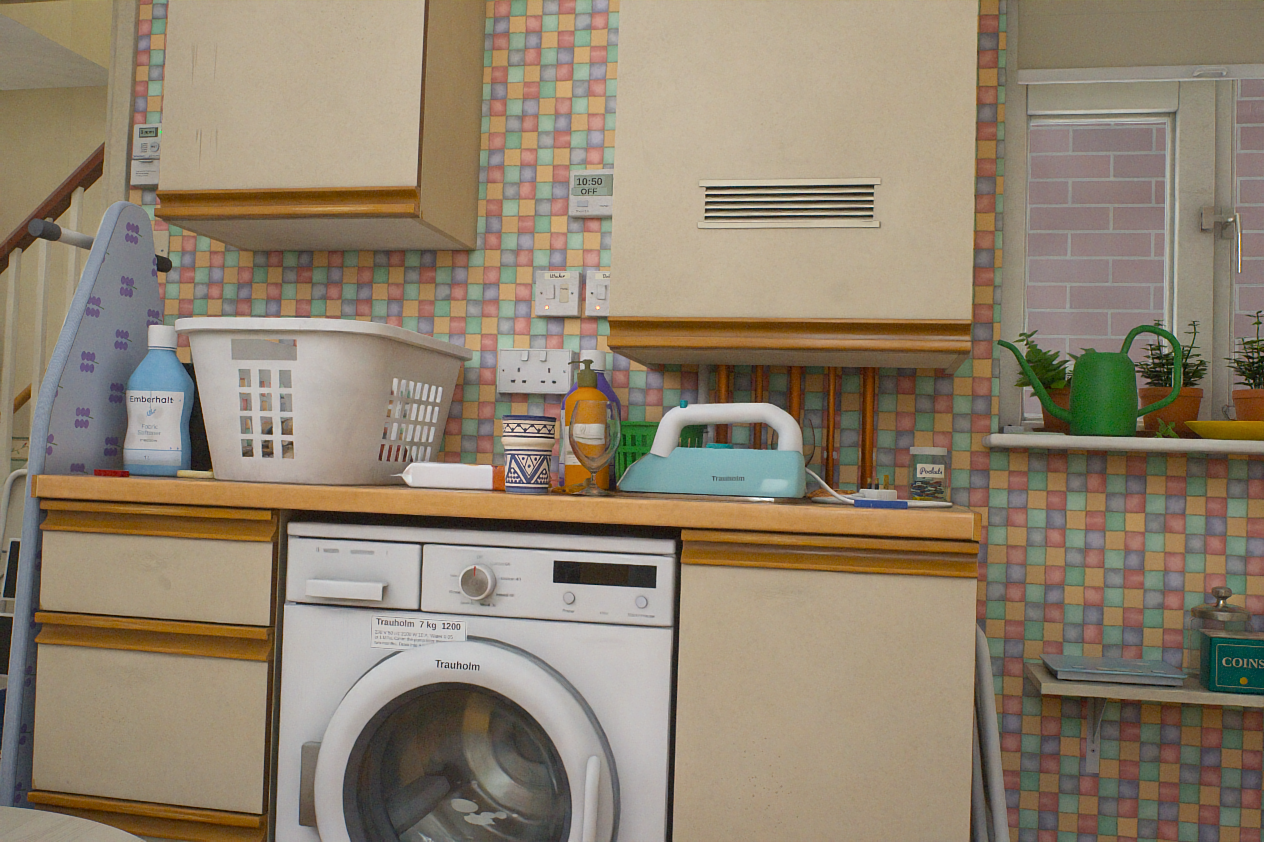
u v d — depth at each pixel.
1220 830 2.012
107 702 1.805
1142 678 1.881
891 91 1.801
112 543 1.814
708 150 1.855
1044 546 2.089
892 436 2.150
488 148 2.328
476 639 1.716
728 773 1.610
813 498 1.788
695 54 1.865
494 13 2.337
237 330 1.797
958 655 1.556
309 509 1.731
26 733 1.858
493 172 2.324
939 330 1.779
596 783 1.579
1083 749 2.062
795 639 1.599
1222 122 2.216
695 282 1.850
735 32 1.853
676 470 1.729
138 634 1.809
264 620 1.757
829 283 1.808
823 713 1.588
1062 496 2.086
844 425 2.168
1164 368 2.230
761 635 1.609
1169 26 2.147
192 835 1.764
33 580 1.849
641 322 1.862
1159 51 2.149
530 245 2.303
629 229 1.875
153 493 1.781
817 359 1.932
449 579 1.716
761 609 1.610
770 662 1.605
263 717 1.752
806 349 1.816
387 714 1.704
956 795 1.549
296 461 1.806
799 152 1.826
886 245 1.793
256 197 2.079
